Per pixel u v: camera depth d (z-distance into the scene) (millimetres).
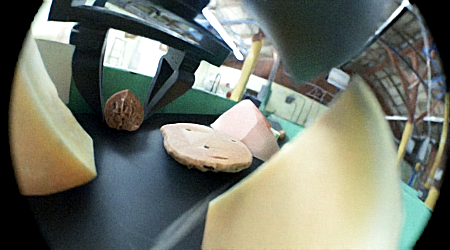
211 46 112
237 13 3051
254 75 6269
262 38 2408
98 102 65
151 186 69
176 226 51
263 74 6162
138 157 88
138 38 2912
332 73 2525
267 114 2555
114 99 93
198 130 154
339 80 2468
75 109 78
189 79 103
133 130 120
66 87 58
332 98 4988
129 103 100
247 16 3111
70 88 65
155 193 66
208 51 105
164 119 196
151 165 88
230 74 6740
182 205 67
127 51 2863
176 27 3715
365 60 3068
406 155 2752
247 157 125
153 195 64
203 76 7215
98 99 63
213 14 3144
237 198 50
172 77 97
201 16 3233
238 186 56
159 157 103
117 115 91
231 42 4522
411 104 1058
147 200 58
